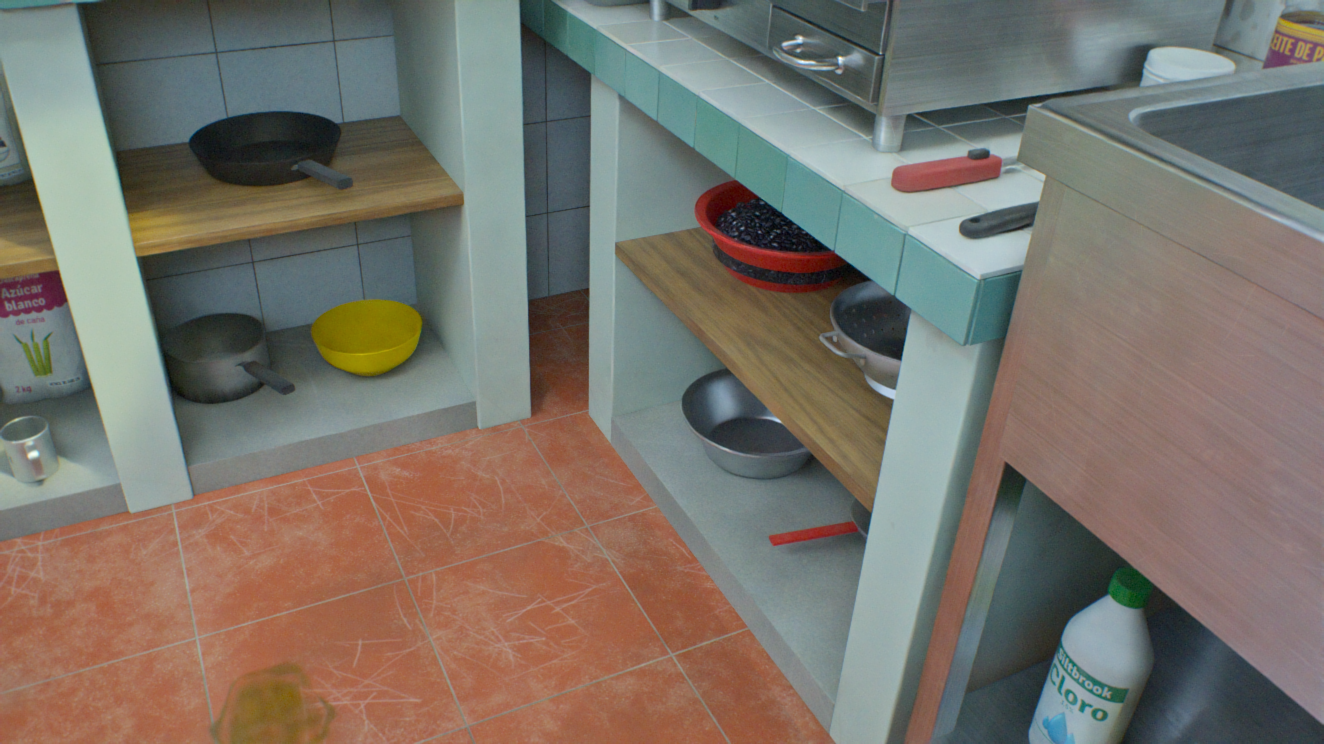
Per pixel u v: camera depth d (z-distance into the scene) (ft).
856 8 3.384
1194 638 4.297
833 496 5.706
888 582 3.967
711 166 5.675
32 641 4.906
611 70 4.985
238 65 6.089
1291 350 2.202
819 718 4.687
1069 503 2.880
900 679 4.038
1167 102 2.735
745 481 5.786
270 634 5.006
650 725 4.654
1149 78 3.898
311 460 6.037
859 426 4.319
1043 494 3.824
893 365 4.226
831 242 3.663
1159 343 2.503
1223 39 4.417
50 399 6.180
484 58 5.276
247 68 6.119
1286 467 2.268
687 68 4.531
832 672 4.686
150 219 5.227
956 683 3.706
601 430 6.437
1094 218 2.599
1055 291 2.766
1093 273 2.639
